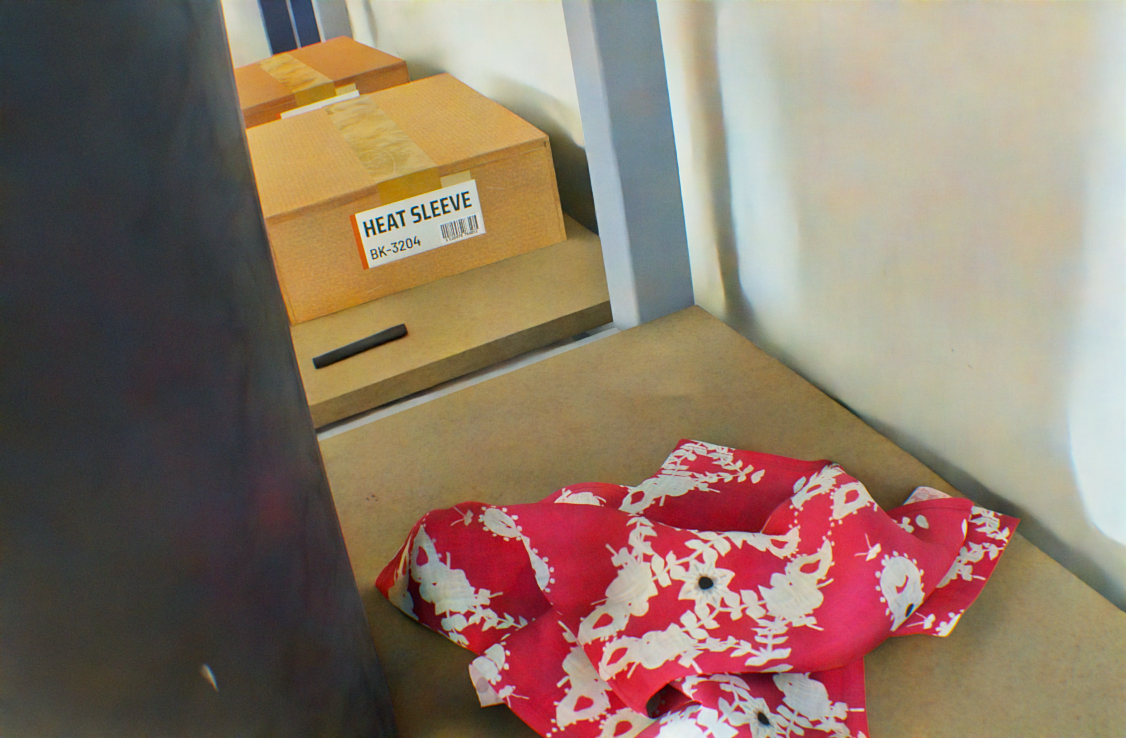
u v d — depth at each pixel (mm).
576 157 908
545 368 634
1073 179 383
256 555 268
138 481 224
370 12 1520
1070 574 401
